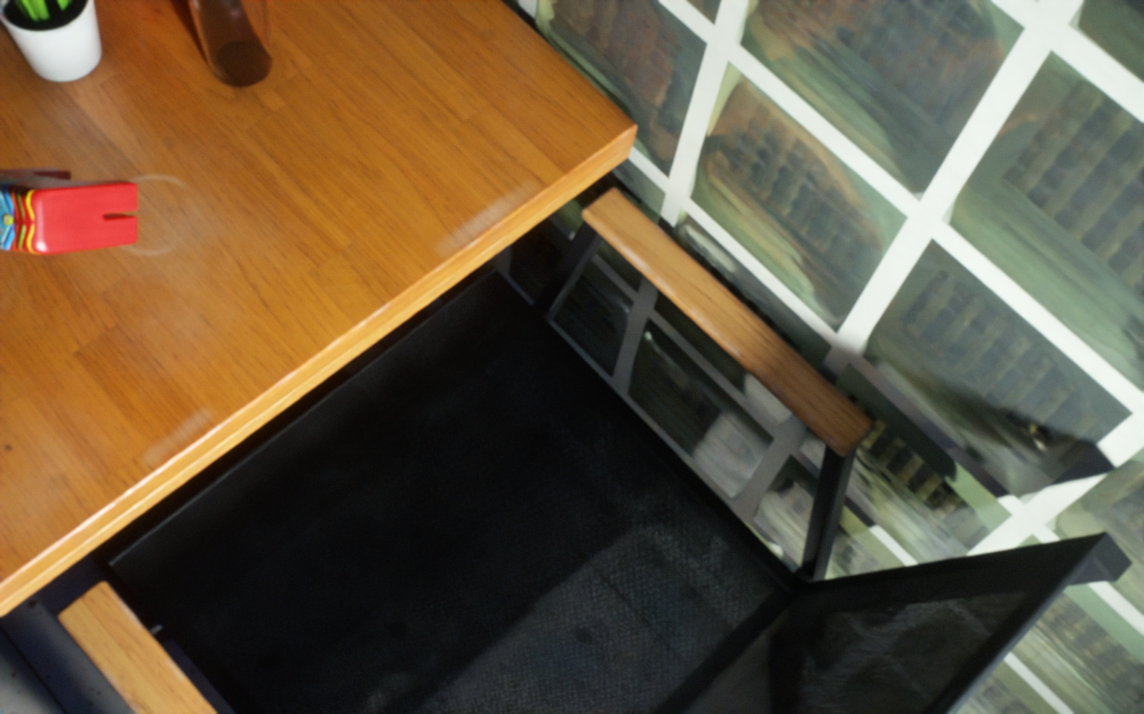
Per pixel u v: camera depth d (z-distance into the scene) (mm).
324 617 1186
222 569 1186
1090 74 725
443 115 1072
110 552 1621
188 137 1040
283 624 1176
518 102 1085
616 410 1302
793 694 1032
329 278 996
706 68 992
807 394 1094
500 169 1054
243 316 975
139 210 1006
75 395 935
